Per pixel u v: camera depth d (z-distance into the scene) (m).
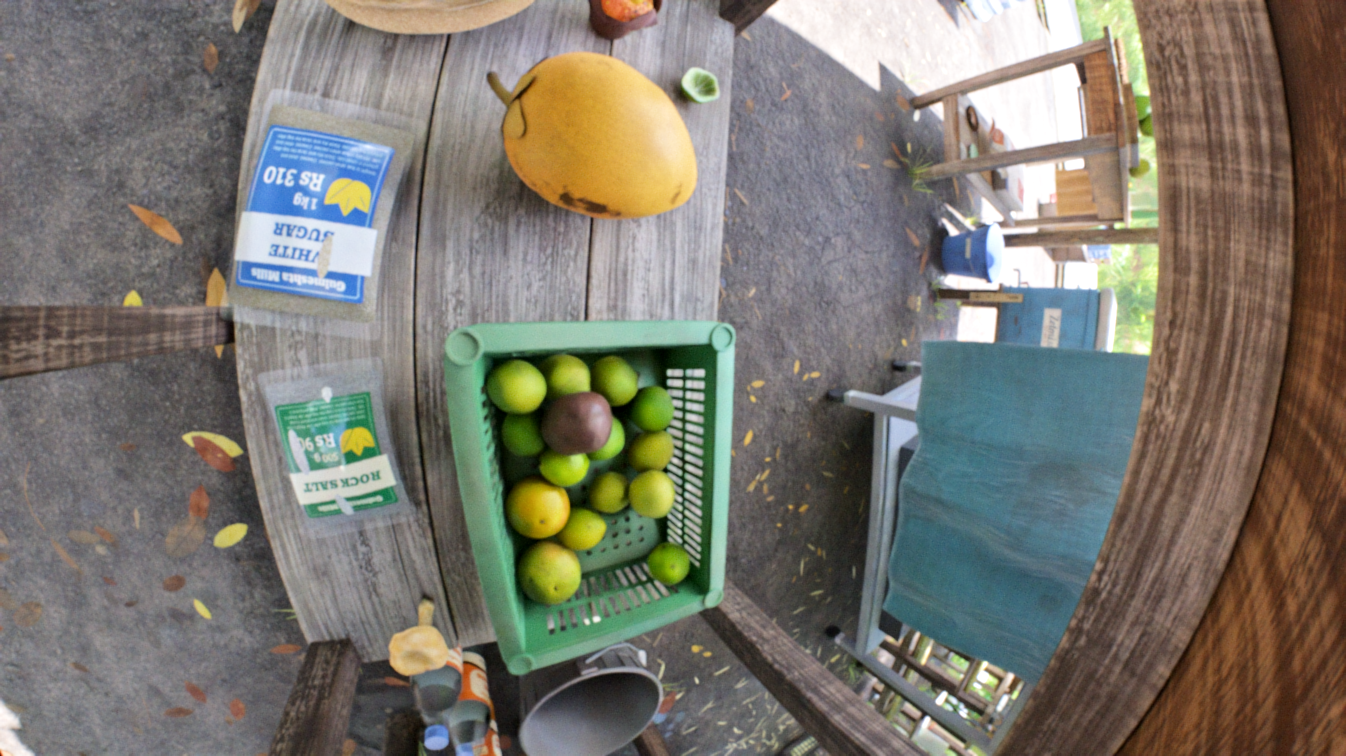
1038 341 1.123
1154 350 0.131
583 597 0.399
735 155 0.840
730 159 0.834
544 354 0.367
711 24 0.411
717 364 0.379
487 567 0.282
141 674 0.276
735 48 0.788
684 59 0.402
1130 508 0.137
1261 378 0.087
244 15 0.287
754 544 1.080
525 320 0.365
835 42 0.967
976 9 1.423
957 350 0.272
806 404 1.099
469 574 0.362
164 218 0.297
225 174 0.341
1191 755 0.057
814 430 1.139
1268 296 0.083
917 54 1.235
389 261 0.286
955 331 1.643
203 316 0.183
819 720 0.289
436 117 0.281
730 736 1.245
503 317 0.352
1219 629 0.080
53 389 0.212
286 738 0.166
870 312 1.212
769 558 1.131
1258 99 0.070
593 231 0.387
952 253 1.415
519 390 0.304
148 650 0.292
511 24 0.294
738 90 0.814
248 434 0.231
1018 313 1.183
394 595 0.318
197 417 0.364
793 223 0.968
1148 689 0.110
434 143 0.286
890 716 1.660
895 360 1.347
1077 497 0.194
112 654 0.247
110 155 0.224
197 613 0.357
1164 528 0.121
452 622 0.361
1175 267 0.118
